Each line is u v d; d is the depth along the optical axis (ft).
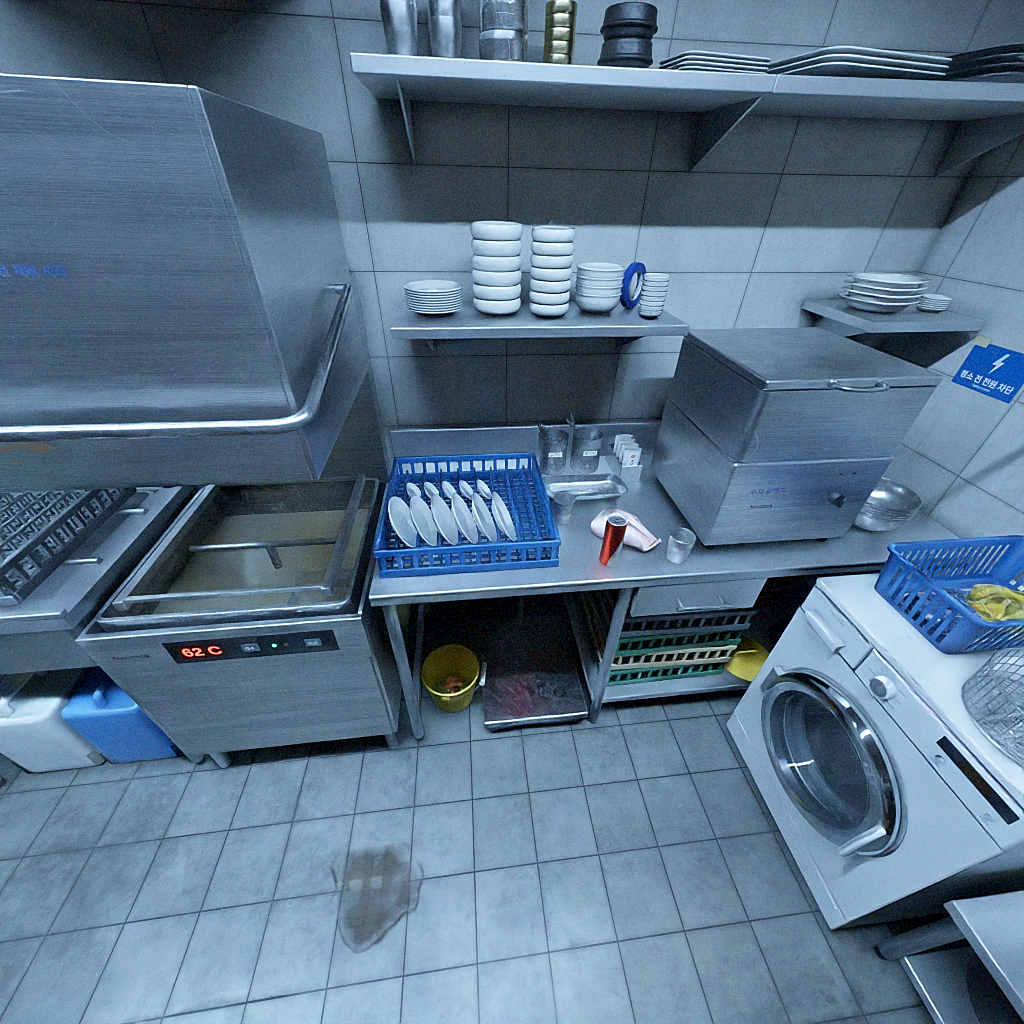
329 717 4.639
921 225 4.562
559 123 3.739
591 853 4.604
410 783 5.100
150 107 1.764
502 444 5.469
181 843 4.613
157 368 2.351
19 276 2.047
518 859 4.550
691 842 4.701
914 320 4.144
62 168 1.844
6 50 3.175
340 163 3.735
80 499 4.102
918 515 4.819
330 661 4.066
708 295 4.735
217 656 3.815
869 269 4.768
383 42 3.344
